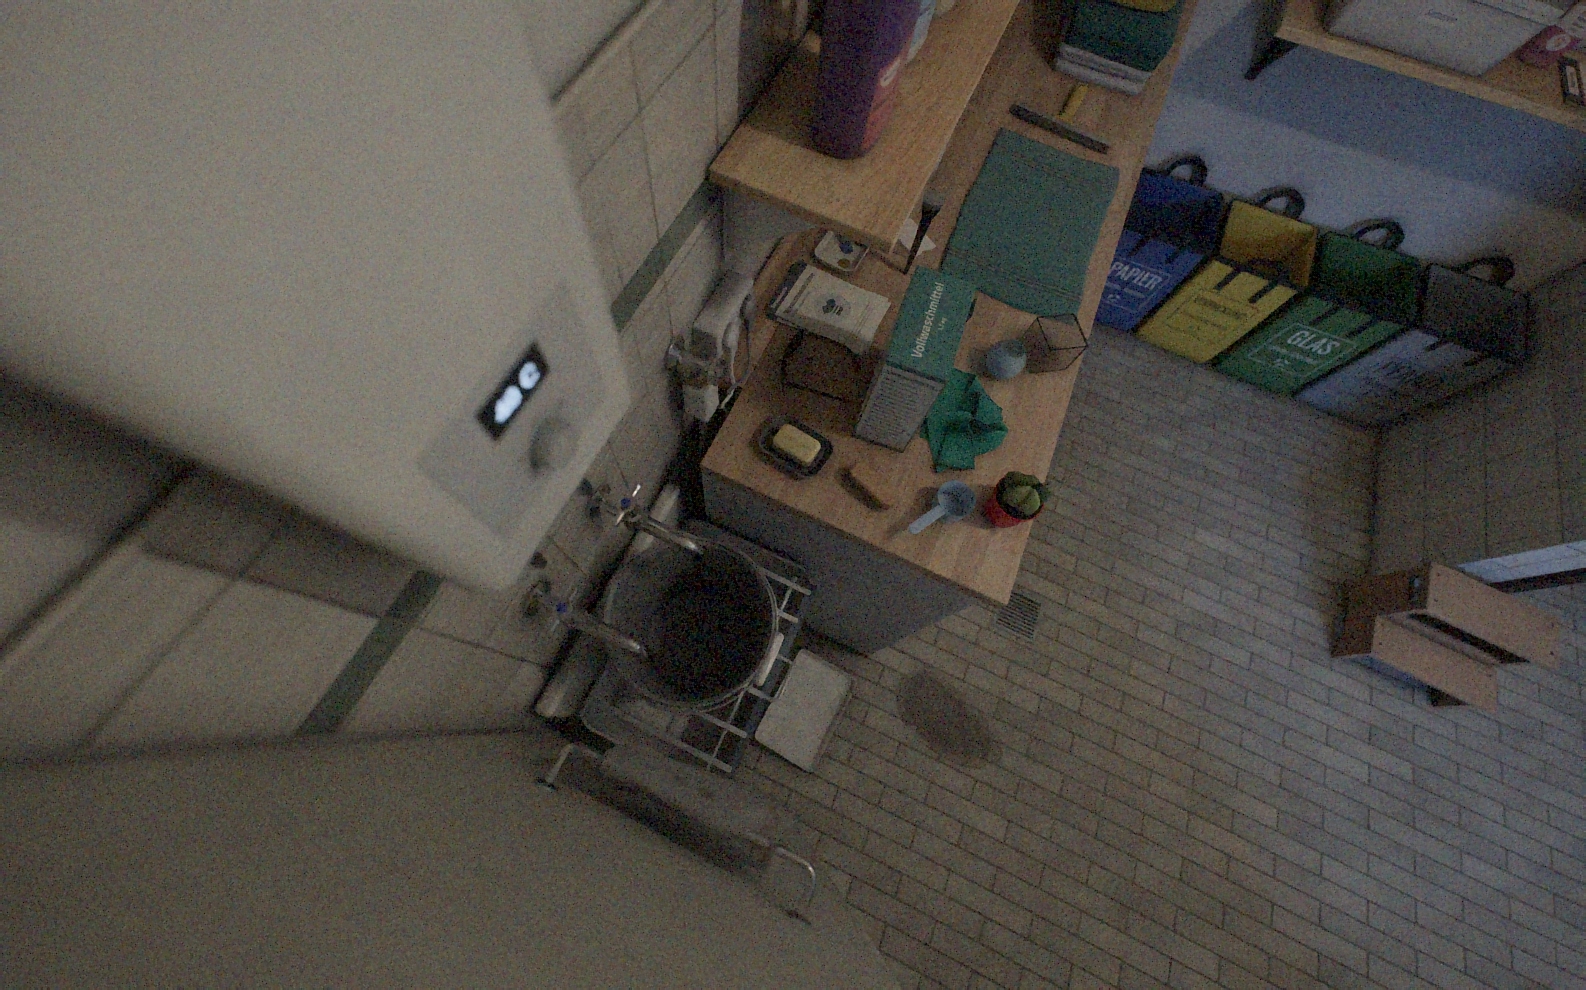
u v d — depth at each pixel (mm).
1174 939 1580
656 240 663
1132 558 1978
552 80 423
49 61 134
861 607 1345
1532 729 1877
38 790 280
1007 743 1724
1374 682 1889
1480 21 1362
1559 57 1450
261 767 397
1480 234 1913
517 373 333
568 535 792
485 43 228
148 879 255
